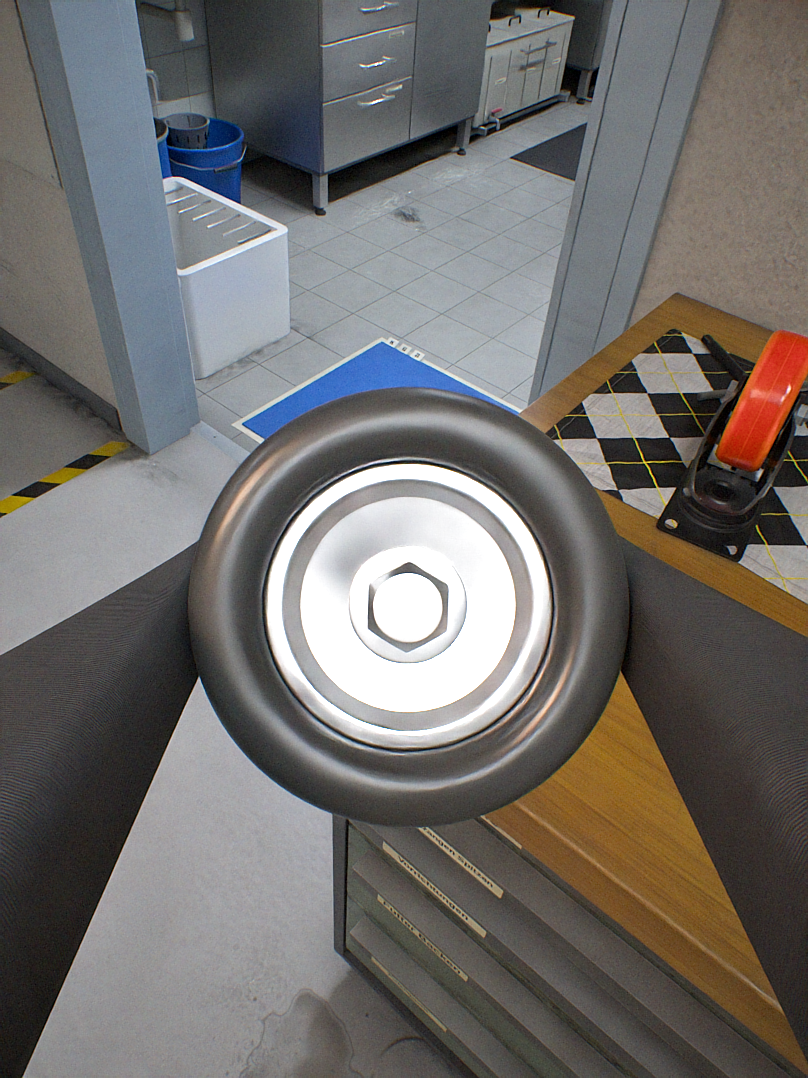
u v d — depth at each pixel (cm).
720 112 73.1
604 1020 58.7
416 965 89.7
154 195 162.6
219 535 10.4
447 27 292.6
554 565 10.5
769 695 7.7
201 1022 113.3
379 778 10.4
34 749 7.1
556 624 10.6
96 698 8.1
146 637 9.5
